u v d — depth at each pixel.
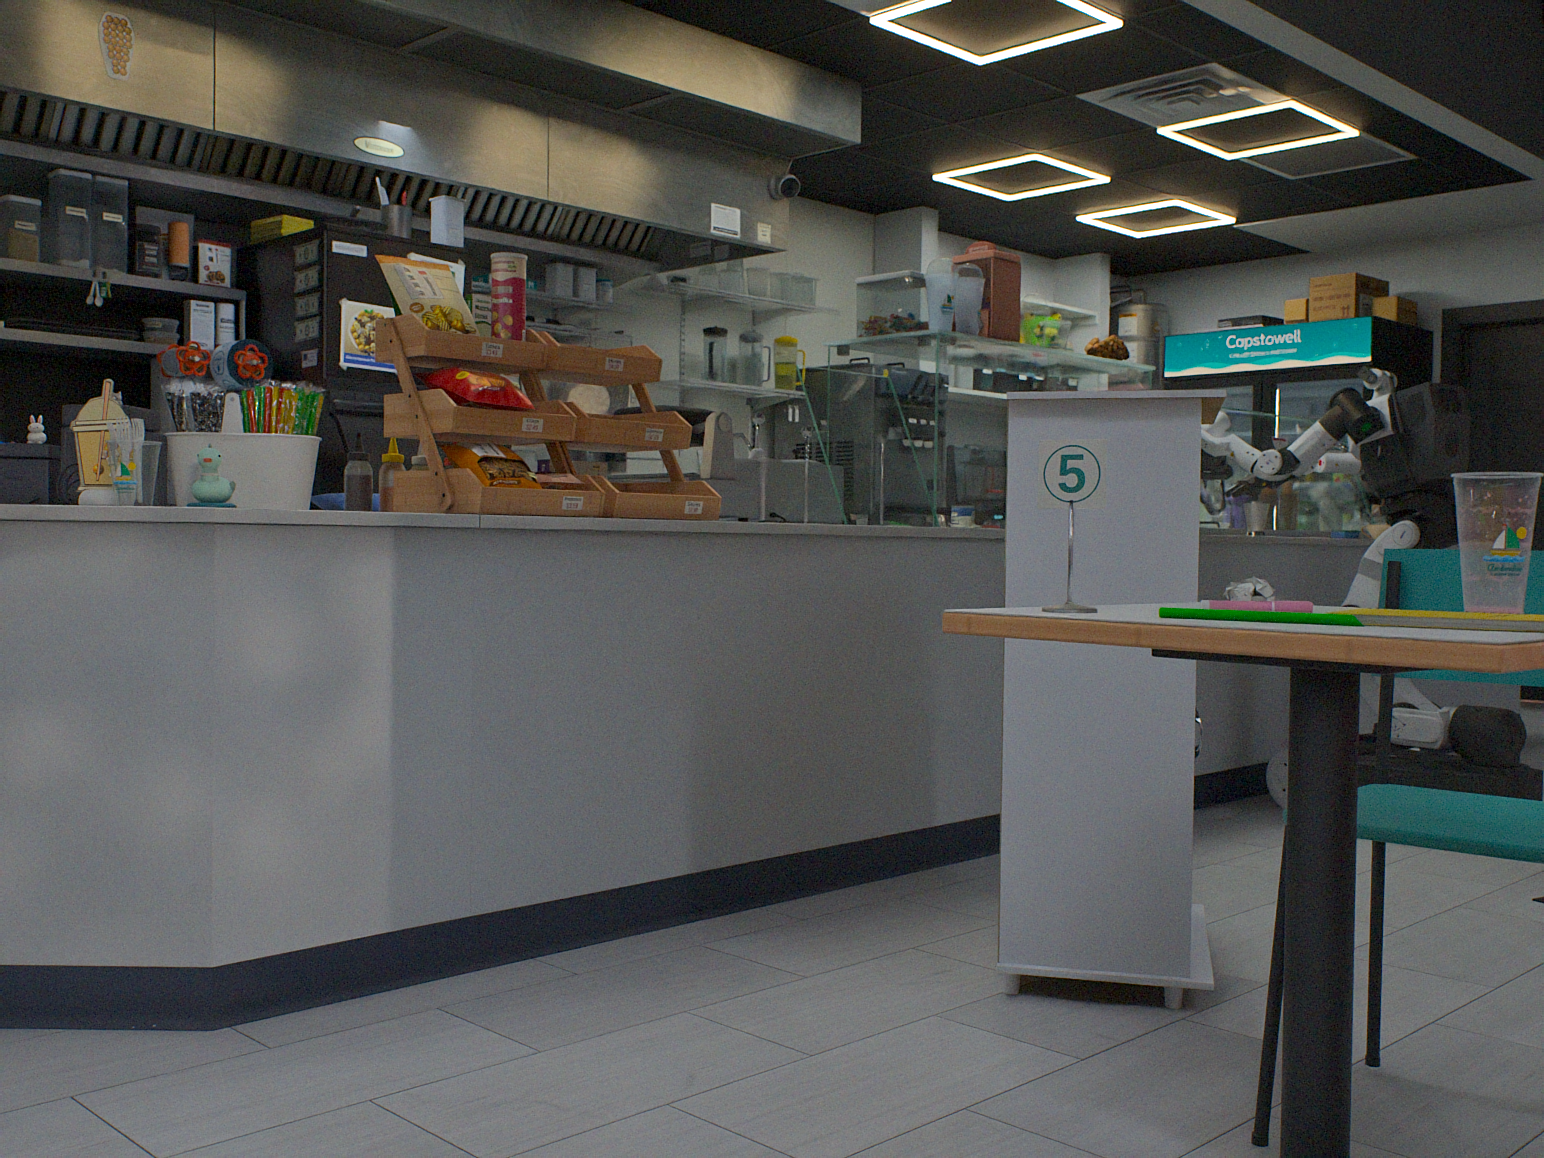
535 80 5.112
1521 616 1.520
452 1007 2.619
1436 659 1.331
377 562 2.687
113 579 2.477
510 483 2.975
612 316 6.907
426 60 4.897
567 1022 2.547
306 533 2.590
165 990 2.489
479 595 2.841
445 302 3.183
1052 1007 2.668
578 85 5.161
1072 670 2.701
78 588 2.477
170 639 2.479
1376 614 1.518
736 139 5.822
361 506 3.201
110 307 5.322
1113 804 2.688
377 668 2.693
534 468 6.622
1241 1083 2.303
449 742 2.803
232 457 2.881
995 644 3.984
